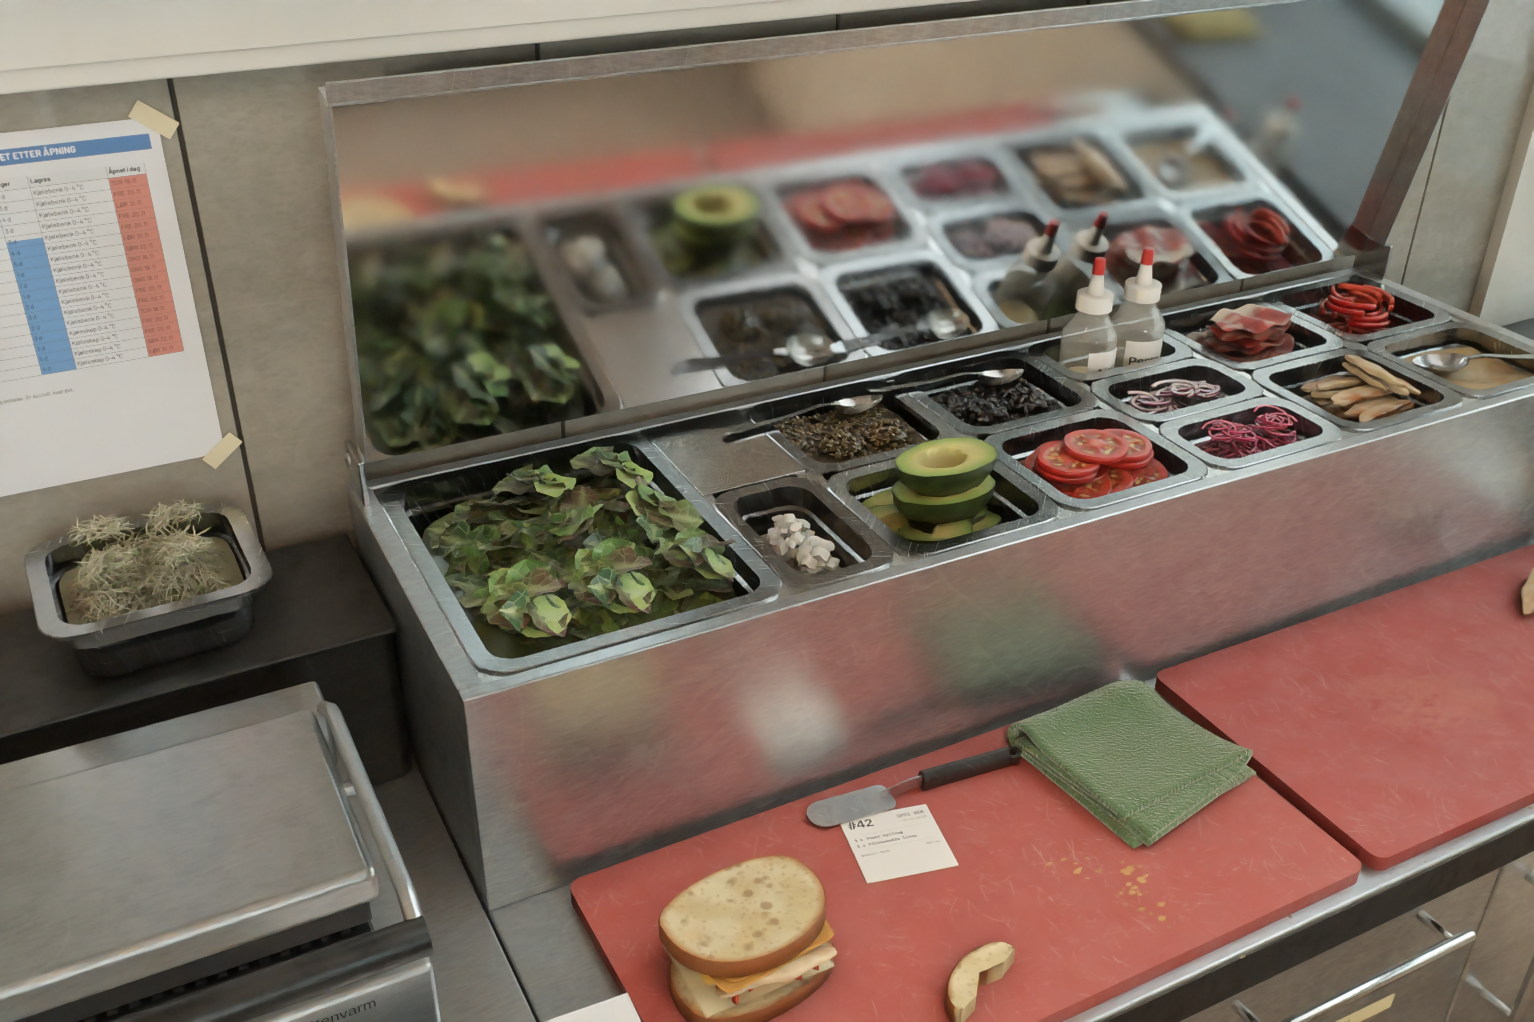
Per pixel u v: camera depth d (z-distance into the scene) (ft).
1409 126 5.586
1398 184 5.720
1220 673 4.657
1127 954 3.626
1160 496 4.325
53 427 3.894
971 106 4.499
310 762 3.402
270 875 3.081
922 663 4.136
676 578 3.948
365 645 3.957
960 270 4.933
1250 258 5.642
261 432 4.183
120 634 3.651
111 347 3.868
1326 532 4.784
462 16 3.734
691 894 3.517
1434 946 4.061
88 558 3.705
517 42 3.846
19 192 3.590
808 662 3.915
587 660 3.569
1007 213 4.866
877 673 4.066
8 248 3.637
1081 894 3.803
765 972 3.358
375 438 4.237
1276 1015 4.057
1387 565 5.053
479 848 3.687
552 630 3.688
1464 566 5.301
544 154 3.907
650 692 3.694
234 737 3.478
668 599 3.930
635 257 4.263
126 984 2.954
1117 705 4.378
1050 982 3.545
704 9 4.051
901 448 4.575
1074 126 4.758
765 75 4.076
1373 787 4.187
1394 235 6.165
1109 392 5.021
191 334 3.952
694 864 3.879
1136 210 5.158
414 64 3.904
